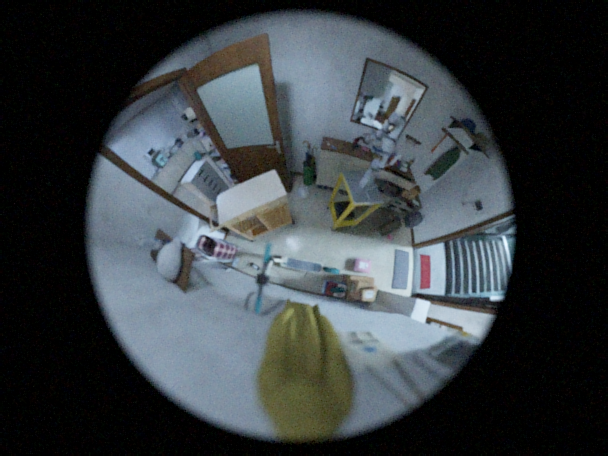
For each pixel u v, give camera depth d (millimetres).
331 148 1149
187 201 2089
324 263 1577
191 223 993
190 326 217
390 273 1459
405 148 940
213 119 701
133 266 214
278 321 420
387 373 135
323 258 1603
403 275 1415
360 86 522
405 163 1058
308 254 1629
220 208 955
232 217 916
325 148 1146
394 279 1411
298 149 1585
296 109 964
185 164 2374
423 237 1338
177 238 478
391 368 151
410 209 1613
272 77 403
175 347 101
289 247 1671
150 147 1044
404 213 1789
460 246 1166
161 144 1431
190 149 2321
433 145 648
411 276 1394
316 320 549
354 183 997
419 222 1392
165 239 498
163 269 332
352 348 287
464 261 982
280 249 1662
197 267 872
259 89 498
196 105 478
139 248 377
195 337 186
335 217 1588
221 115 680
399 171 1052
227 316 410
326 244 1675
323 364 190
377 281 1435
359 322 622
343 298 1319
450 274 1165
